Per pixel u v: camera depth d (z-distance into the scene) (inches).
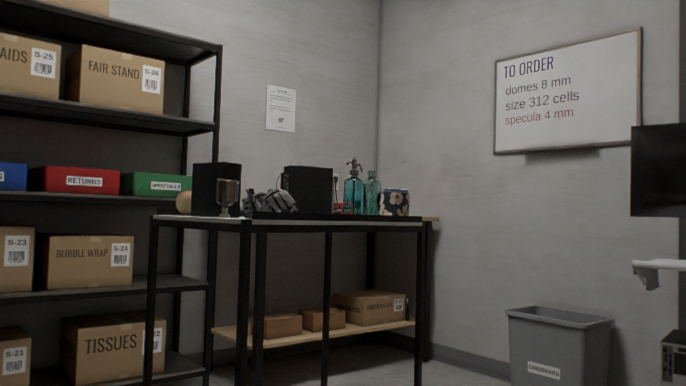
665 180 75.53
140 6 110.09
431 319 133.84
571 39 109.11
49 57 86.52
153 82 96.78
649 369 94.73
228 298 121.98
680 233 91.64
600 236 102.56
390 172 147.83
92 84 90.13
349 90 146.17
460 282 127.52
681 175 74.33
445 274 131.14
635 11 99.69
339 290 142.95
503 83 120.46
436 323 132.54
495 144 121.25
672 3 94.88
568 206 107.79
